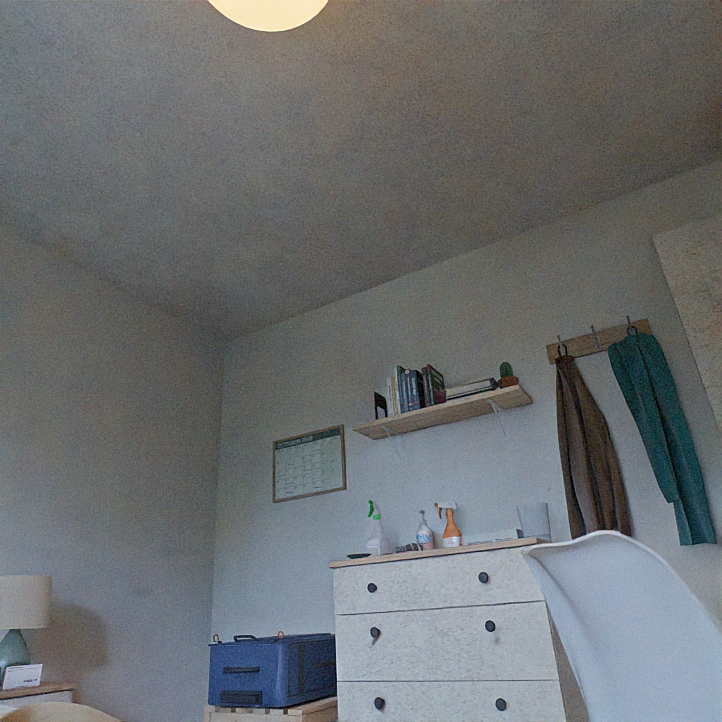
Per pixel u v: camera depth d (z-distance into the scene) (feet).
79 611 7.418
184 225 8.147
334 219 8.237
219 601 9.406
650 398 6.610
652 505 6.561
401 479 8.411
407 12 5.428
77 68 5.743
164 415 9.652
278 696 6.032
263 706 6.085
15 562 6.874
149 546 8.671
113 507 8.299
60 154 6.775
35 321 7.980
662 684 2.471
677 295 6.545
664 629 2.443
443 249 9.088
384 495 8.468
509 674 5.399
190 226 8.176
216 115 6.409
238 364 11.185
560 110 6.636
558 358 7.447
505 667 5.439
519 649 5.430
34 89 5.930
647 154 7.380
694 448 6.535
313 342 10.320
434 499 8.025
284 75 5.988
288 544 9.073
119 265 8.938
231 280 9.535
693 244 6.659
